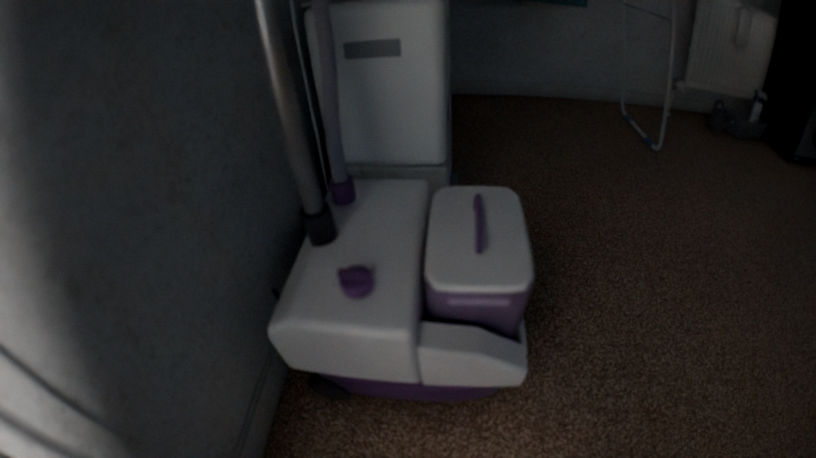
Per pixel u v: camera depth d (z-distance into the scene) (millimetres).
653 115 1340
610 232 775
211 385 338
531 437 427
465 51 1409
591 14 1229
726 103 1341
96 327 188
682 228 759
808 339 402
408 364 380
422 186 542
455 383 411
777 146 1067
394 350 358
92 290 191
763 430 306
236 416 376
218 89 375
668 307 580
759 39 1001
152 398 236
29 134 128
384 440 439
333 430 450
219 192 393
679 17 1143
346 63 503
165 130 289
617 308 601
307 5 449
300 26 586
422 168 618
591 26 1262
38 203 140
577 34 1295
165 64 275
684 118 1328
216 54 360
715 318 531
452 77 1491
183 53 300
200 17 316
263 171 503
